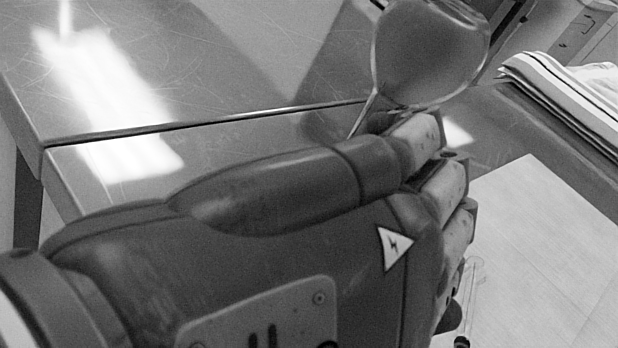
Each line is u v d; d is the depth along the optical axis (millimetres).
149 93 348
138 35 400
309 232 112
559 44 3212
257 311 100
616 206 581
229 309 96
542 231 444
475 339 300
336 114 448
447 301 166
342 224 115
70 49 347
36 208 409
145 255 94
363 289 116
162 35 417
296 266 107
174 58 398
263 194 107
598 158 689
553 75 786
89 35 370
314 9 636
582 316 370
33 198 398
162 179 291
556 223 469
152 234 96
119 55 367
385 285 120
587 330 359
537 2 3062
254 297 100
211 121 359
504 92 730
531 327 333
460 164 164
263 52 477
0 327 74
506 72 790
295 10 603
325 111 443
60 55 337
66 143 284
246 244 104
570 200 525
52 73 319
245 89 410
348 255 113
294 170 112
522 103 728
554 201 505
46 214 298
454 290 172
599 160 684
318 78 488
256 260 103
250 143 357
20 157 359
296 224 110
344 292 113
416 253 124
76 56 344
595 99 766
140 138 310
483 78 3473
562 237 452
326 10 654
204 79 394
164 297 92
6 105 302
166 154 309
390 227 119
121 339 84
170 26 435
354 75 533
